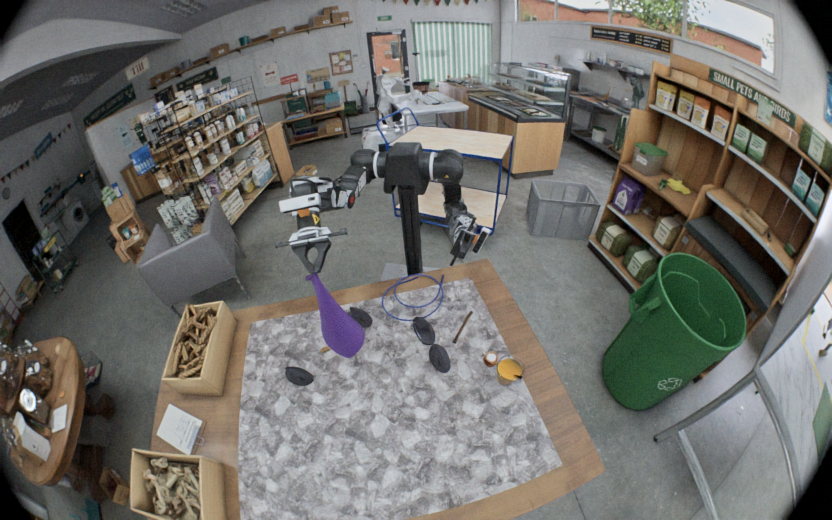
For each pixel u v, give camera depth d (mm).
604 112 3545
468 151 1928
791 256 531
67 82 2039
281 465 631
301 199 568
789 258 538
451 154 900
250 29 4654
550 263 2161
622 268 1871
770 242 661
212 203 1958
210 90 2520
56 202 3423
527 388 779
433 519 514
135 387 1398
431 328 950
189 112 1972
